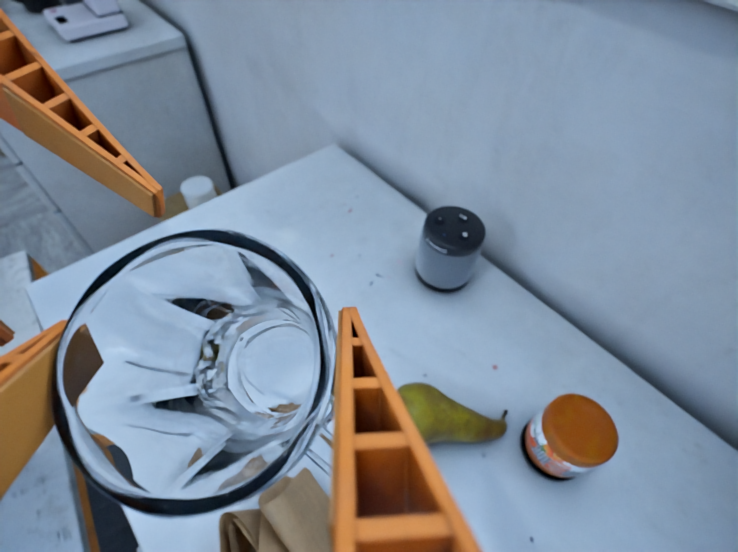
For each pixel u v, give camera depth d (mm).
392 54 551
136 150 1146
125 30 1037
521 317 531
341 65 647
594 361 496
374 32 555
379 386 78
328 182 679
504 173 511
